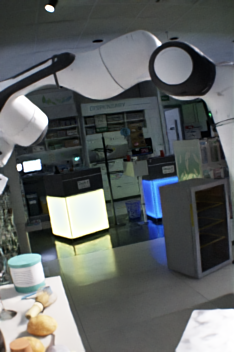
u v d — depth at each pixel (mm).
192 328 843
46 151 7800
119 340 2172
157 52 567
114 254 4134
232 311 887
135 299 2805
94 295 2999
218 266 3113
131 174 5437
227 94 587
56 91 8012
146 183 5643
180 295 2741
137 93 9039
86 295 3019
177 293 2790
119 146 8358
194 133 9529
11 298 953
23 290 981
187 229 3009
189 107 9466
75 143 7993
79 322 2505
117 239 4789
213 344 744
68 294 3085
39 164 7818
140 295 2871
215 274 3038
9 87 690
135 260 3808
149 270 3437
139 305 2679
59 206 5052
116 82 673
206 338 779
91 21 3910
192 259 3016
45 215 7474
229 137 608
